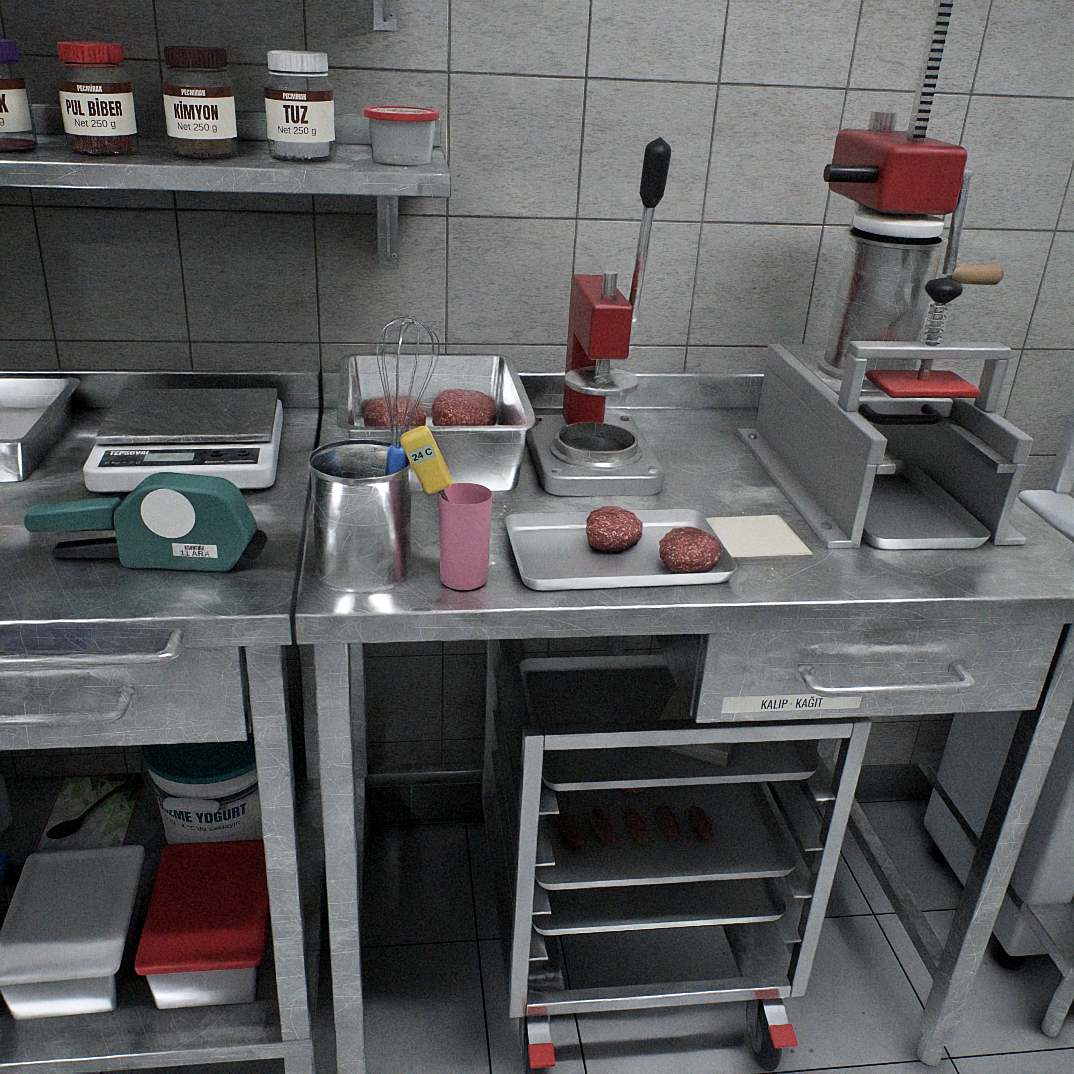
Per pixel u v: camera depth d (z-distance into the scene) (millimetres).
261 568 1217
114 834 1817
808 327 1750
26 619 1098
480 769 2018
